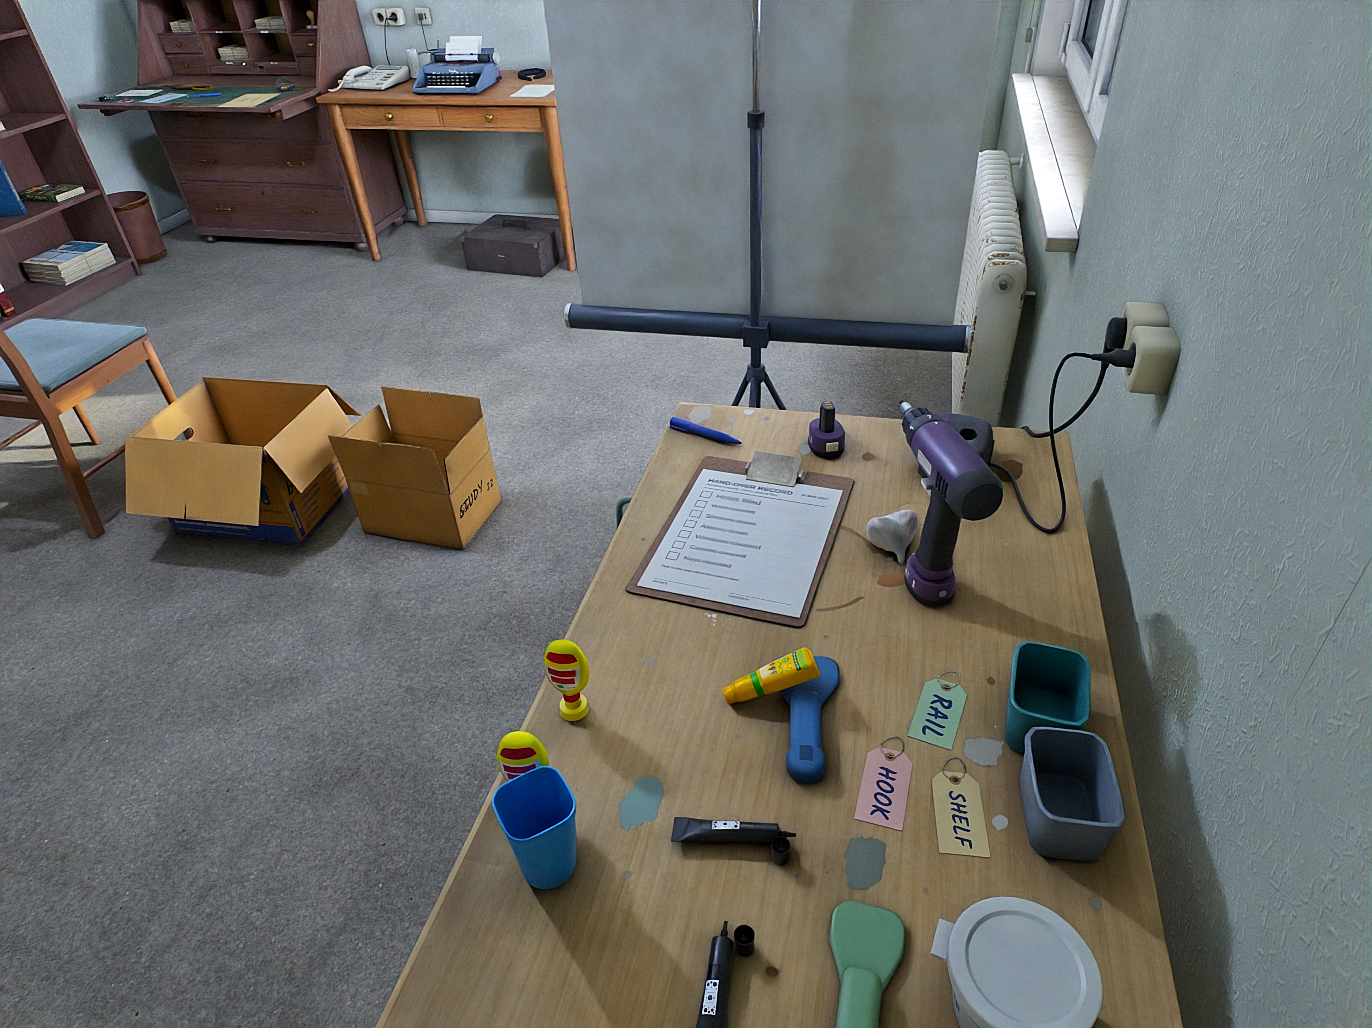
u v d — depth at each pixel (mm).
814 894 780
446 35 4081
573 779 888
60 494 2756
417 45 4140
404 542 2478
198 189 4355
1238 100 931
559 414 3002
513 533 2486
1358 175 661
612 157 2010
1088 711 845
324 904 1627
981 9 1675
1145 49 1361
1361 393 621
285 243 4498
